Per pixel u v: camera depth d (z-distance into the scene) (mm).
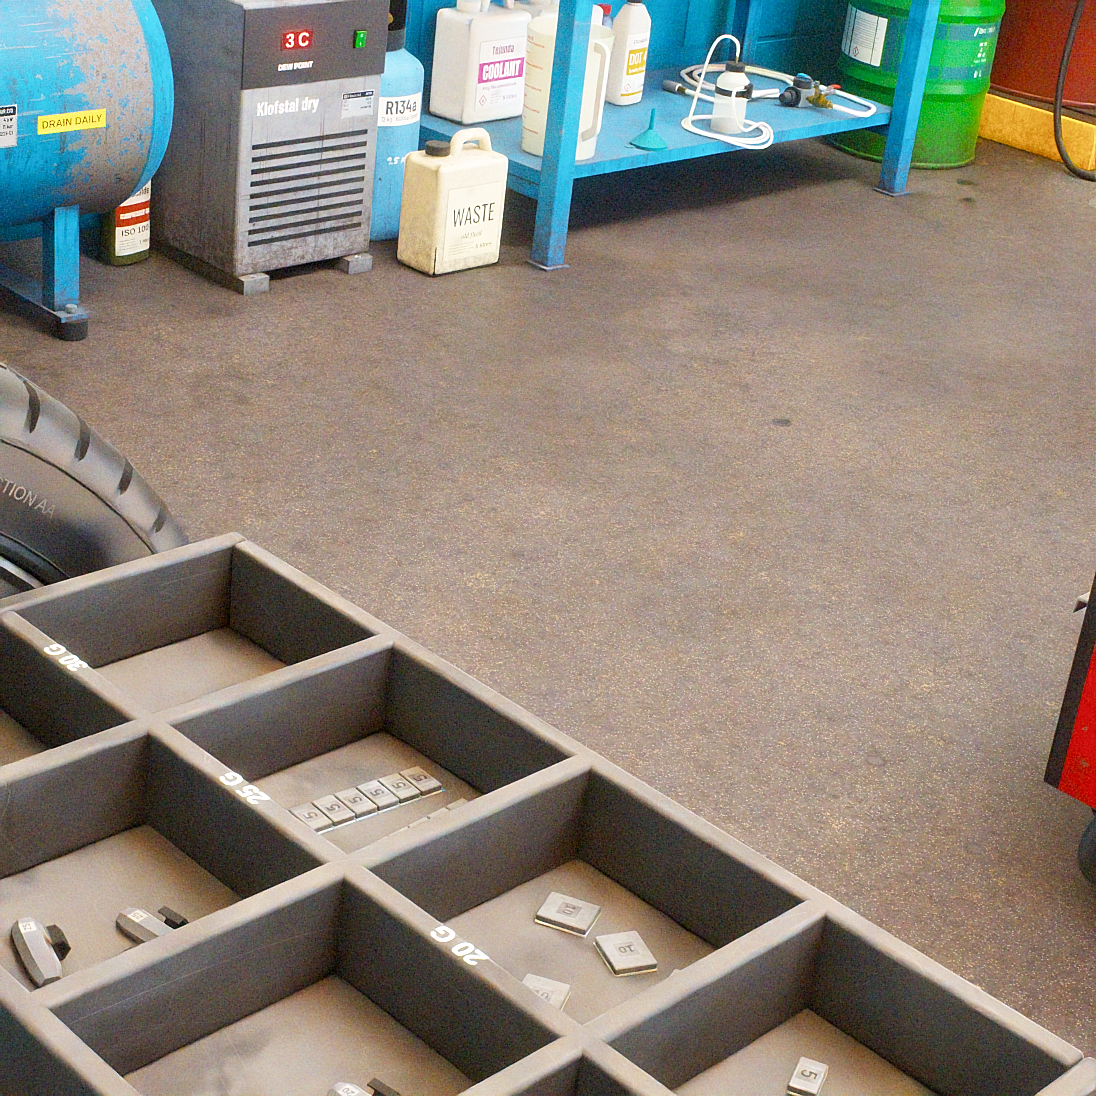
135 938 853
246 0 3811
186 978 783
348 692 989
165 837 918
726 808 2575
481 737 967
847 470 3569
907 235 4857
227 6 3827
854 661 2953
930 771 2705
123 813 915
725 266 4505
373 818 951
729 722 2763
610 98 4858
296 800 958
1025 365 4140
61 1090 719
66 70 3474
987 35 5313
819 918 835
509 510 3282
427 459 3425
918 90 5044
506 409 3653
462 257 4261
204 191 4018
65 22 3483
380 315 4009
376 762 994
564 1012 842
